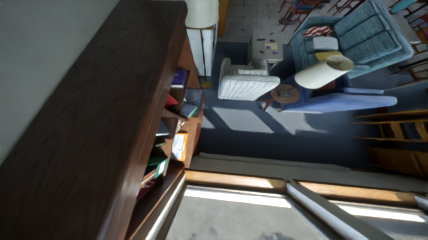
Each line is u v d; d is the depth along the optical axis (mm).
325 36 1733
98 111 262
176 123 708
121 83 289
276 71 2091
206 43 1313
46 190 208
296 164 1444
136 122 250
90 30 353
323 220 571
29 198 204
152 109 284
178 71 802
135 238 349
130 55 323
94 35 358
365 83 1955
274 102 1868
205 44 1329
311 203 646
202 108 1439
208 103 1891
